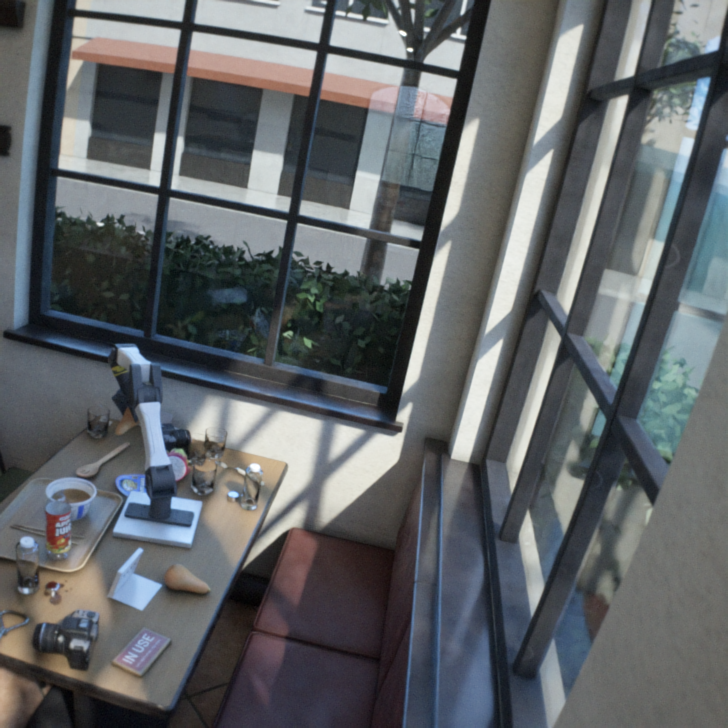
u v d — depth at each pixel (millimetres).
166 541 1870
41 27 2148
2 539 1722
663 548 535
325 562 2412
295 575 2312
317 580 2308
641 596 552
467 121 2069
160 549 1851
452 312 2274
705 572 455
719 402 497
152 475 1904
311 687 1852
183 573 1692
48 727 1942
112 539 1844
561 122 1852
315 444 2493
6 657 1369
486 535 1828
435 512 1940
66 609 1552
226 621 2627
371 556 2502
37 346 2501
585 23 1755
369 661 2000
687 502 512
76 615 1452
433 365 2342
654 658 495
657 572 534
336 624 2121
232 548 1927
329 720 1740
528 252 1984
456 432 2245
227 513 2086
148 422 1965
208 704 2219
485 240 2183
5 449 2676
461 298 2255
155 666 1455
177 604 1662
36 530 1793
